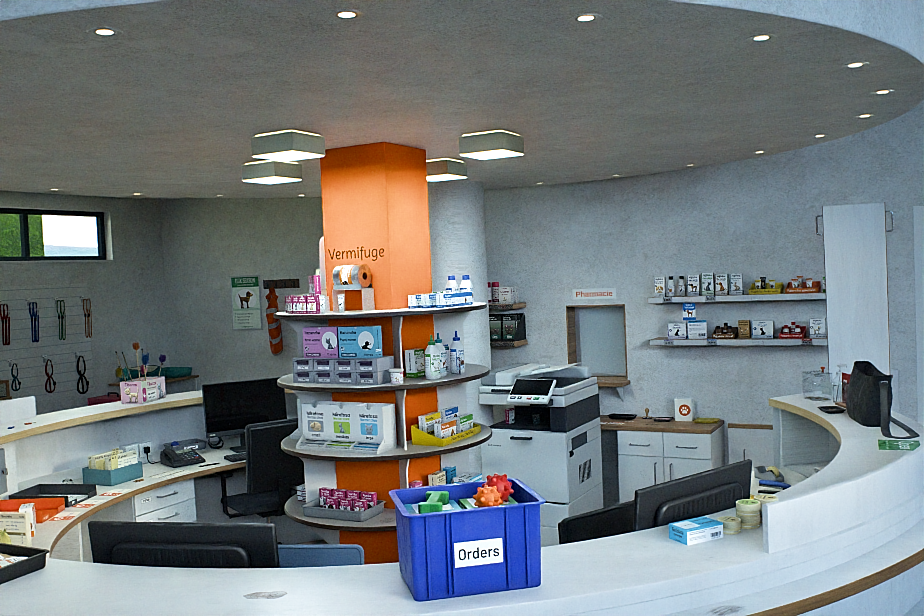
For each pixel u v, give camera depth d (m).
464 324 5.759
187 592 2.082
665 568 2.105
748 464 2.813
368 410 3.846
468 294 4.085
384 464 4.035
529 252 6.717
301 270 9.660
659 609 2.020
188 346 10.544
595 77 2.795
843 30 2.324
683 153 4.824
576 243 6.532
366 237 4.008
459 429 4.069
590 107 3.318
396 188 4.014
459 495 2.204
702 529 2.289
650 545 2.285
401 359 3.835
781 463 4.642
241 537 2.337
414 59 2.458
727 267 6.020
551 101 3.166
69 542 4.350
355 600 1.988
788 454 4.639
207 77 2.552
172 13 1.932
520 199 6.726
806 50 2.536
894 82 3.054
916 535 2.492
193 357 10.516
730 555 2.175
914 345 5.494
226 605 1.988
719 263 6.044
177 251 10.539
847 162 5.617
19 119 3.018
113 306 9.999
